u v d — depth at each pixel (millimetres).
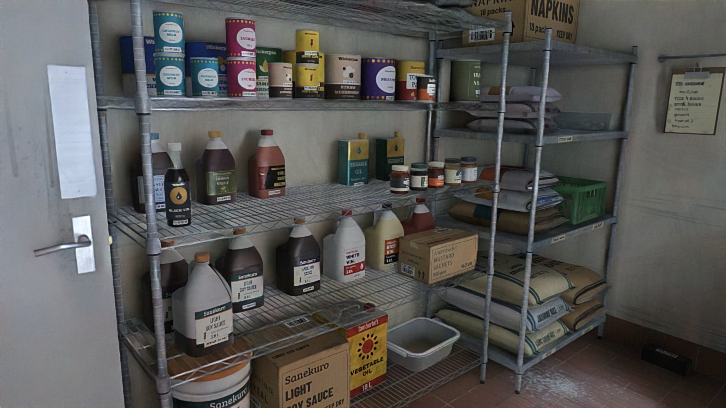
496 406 2257
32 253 1177
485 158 2934
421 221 2329
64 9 1145
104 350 1329
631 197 2728
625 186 2746
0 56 1077
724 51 2329
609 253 2811
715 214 2435
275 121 1968
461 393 2350
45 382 1241
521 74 3035
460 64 2063
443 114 2623
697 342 2563
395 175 1910
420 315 2708
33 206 1163
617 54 2436
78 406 1305
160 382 1332
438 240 2116
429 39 2418
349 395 1915
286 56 1790
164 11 1249
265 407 1792
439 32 2400
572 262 3040
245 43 1419
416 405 2252
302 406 1769
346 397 1907
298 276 1897
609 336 2916
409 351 2412
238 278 1727
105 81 1550
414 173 1982
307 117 2064
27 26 1101
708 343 2525
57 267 1219
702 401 2316
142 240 1704
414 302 2721
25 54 1107
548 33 2019
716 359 2506
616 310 2866
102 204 1268
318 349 1798
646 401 2311
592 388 2409
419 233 2221
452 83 2107
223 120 1825
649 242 2684
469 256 2211
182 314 1437
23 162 1136
